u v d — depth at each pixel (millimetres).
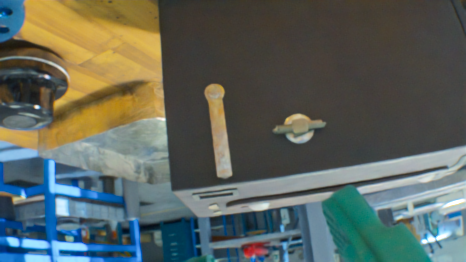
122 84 310
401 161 151
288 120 154
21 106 228
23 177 3785
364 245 96
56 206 2953
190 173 150
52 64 241
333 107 156
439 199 1456
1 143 2803
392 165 156
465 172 1200
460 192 1422
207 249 1578
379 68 160
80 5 211
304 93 158
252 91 159
